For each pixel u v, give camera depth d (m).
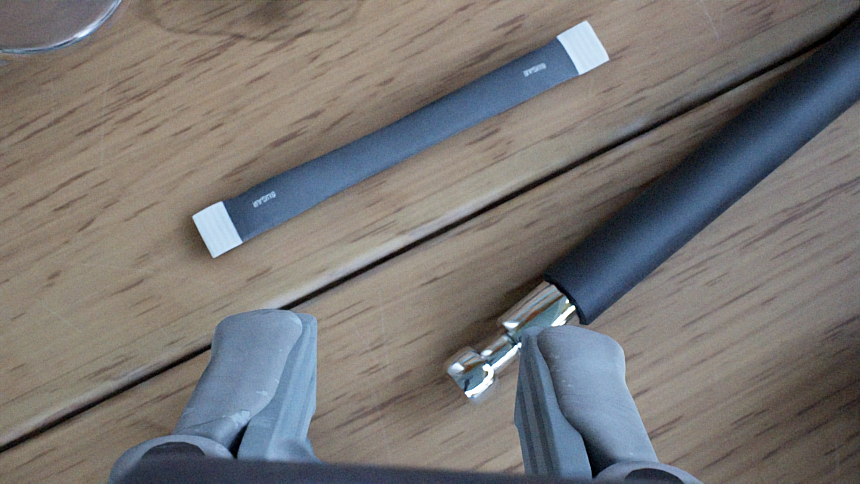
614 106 0.259
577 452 0.112
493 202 0.255
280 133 0.259
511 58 0.264
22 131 0.261
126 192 0.255
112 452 0.237
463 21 0.267
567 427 0.117
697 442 0.235
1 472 0.236
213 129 0.260
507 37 0.265
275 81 0.263
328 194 0.250
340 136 0.259
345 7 0.269
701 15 0.266
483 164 0.256
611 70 0.262
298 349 0.130
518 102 0.256
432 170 0.255
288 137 0.259
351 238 0.251
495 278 0.247
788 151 0.243
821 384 0.239
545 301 0.231
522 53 0.264
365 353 0.243
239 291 0.248
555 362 0.129
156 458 0.050
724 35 0.264
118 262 0.250
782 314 0.243
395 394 0.240
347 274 0.251
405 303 0.246
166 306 0.247
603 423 0.116
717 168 0.238
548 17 0.267
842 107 0.246
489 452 0.236
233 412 0.114
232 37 0.267
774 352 0.241
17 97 0.263
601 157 0.256
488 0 0.269
